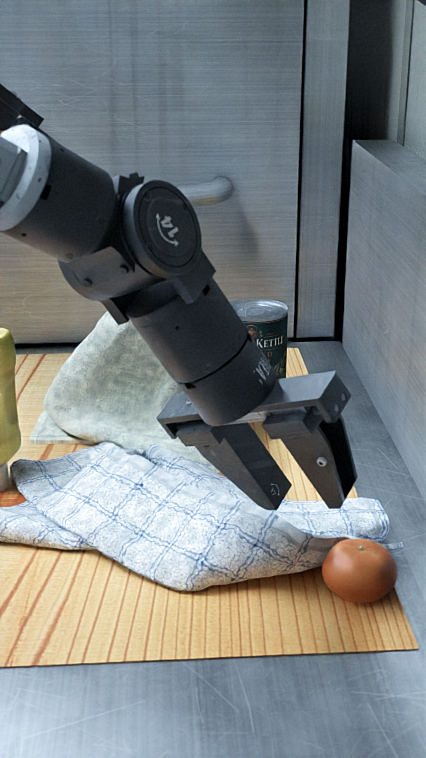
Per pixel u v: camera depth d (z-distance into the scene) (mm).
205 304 580
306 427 588
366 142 1081
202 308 579
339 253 1468
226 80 1080
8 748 565
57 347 1230
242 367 598
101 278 564
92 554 754
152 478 768
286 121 1101
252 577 708
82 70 1066
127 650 646
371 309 1023
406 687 613
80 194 518
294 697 605
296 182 1129
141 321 582
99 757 558
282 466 891
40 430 953
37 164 498
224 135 1103
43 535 756
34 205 504
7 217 504
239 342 596
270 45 1069
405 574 730
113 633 663
